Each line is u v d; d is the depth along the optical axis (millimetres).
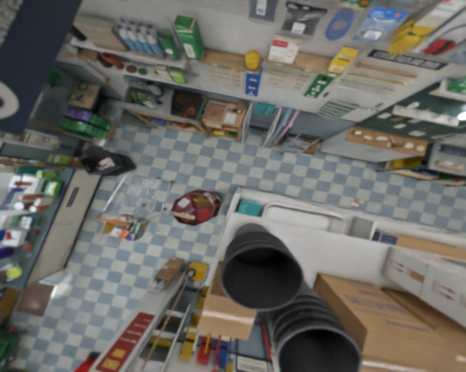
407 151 2213
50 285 2914
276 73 1534
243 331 588
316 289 813
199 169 3050
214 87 1997
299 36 1138
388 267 829
